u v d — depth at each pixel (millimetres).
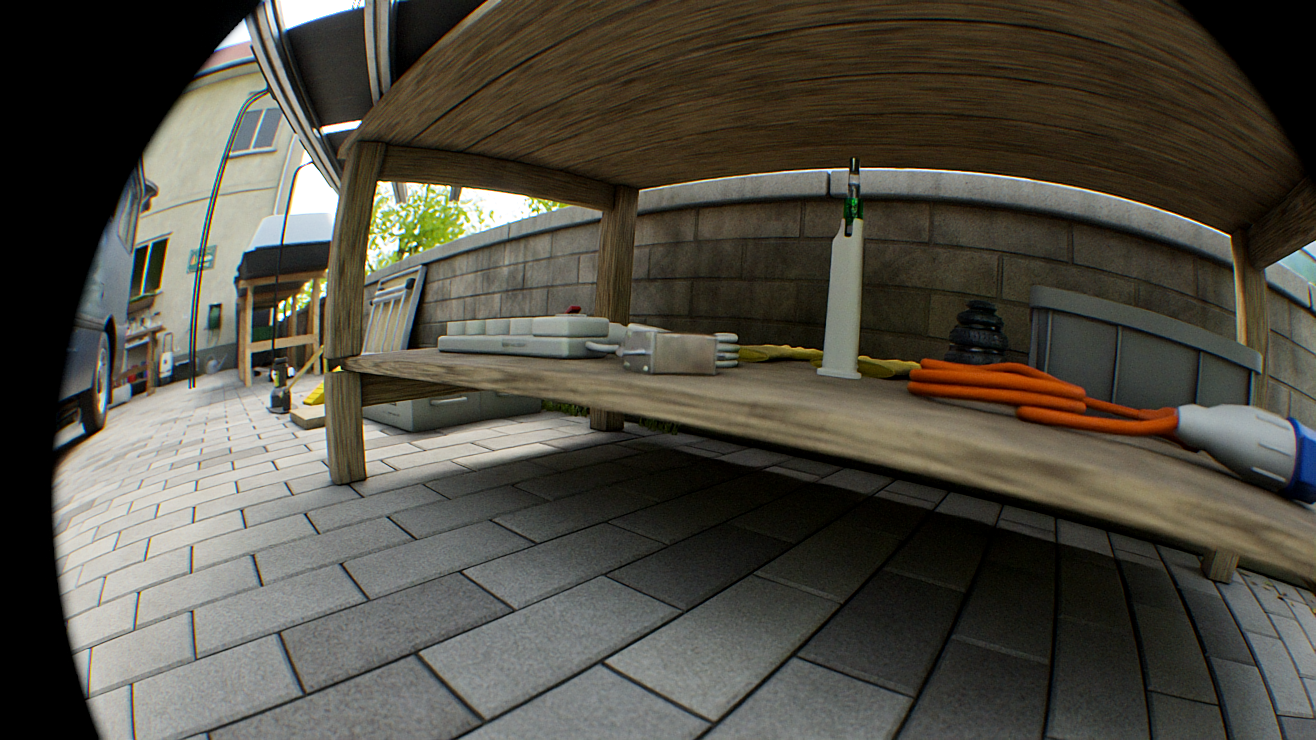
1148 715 280
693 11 322
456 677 310
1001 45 279
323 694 256
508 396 1198
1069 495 181
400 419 1042
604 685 328
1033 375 382
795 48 385
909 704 327
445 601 402
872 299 874
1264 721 202
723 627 413
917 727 299
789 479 858
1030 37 244
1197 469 215
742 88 500
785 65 428
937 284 802
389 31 265
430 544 504
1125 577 525
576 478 778
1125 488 165
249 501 541
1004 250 719
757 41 378
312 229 2119
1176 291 549
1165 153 317
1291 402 421
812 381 396
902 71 394
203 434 947
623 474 816
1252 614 388
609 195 968
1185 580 508
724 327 1057
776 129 631
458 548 504
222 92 2406
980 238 737
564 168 847
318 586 380
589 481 768
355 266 582
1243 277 380
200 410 1391
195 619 264
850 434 232
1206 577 513
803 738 292
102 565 229
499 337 524
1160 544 668
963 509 765
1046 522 727
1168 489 153
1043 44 245
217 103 2481
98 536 273
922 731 295
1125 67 206
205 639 248
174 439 879
